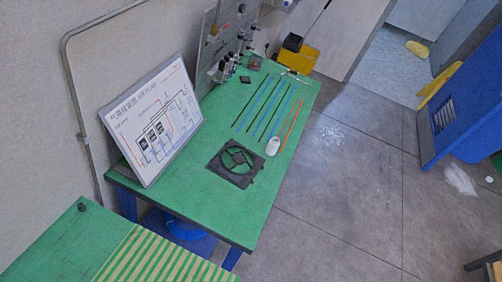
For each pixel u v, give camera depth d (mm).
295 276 1777
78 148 840
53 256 828
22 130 631
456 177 2790
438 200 2521
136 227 937
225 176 1144
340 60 3279
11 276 773
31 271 791
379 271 1937
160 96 1054
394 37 4815
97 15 681
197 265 906
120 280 828
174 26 1033
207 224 1004
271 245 1872
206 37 1125
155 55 1003
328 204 2202
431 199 2508
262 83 1637
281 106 1541
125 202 1181
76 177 895
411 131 3119
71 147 809
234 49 1558
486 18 3493
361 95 3355
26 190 723
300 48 3290
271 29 2709
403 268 1996
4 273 774
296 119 1499
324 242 1980
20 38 535
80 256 844
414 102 3547
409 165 2737
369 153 2710
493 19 3474
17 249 792
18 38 532
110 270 838
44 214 832
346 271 1880
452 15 4457
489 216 2545
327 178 2375
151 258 886
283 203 2108
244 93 1537
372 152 2731
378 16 2859
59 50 606
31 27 545
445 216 2416
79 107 728
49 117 686
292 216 2054
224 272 911
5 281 763
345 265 1906
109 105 862
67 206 921
